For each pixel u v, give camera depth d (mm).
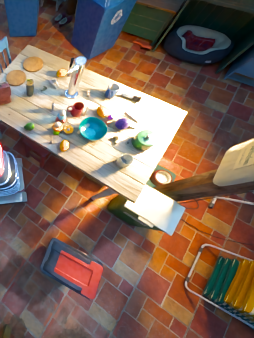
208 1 1849
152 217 1363
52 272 1345
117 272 1692
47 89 1596
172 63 2407
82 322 1599
